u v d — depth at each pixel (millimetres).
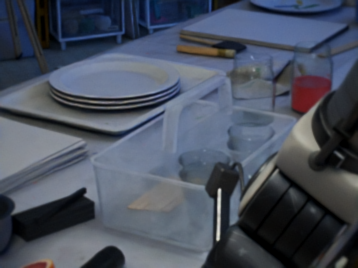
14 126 1346
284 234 571
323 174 529
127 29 4671
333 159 516
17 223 1058
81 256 1020
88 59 1762
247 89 1561
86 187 1197
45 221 1058
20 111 1430
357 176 523
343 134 504
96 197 1167
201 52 1775
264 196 572
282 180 570
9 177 1175
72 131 1392
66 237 1063
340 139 507
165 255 1020
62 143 1279
